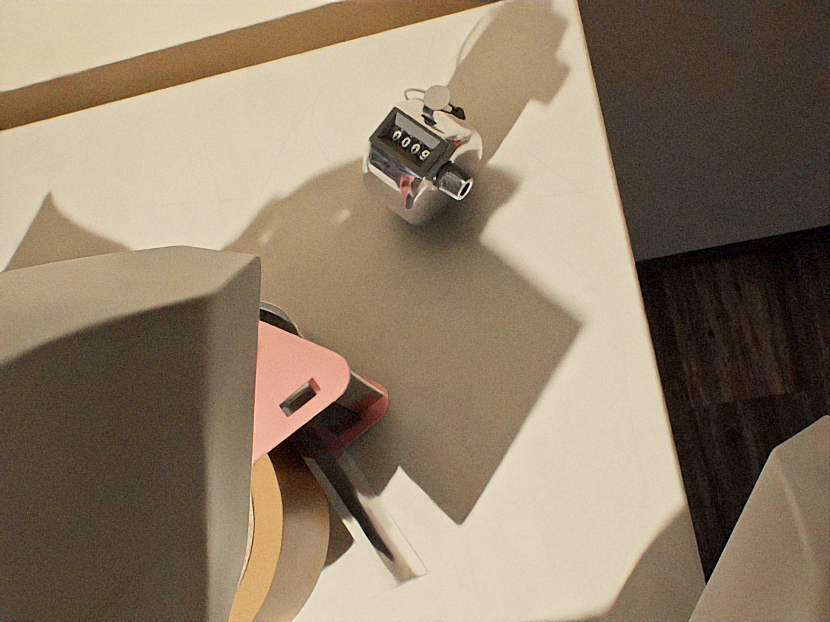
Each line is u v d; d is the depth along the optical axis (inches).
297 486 10.12
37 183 14.10
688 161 27.64
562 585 10.76
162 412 2.87
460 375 11.65
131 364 2.59
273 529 9.30
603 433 11.02
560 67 12.24
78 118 14.17
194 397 3.05
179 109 13.71
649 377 11.03
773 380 43.99
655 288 46.45
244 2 14.70
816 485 2.30
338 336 12.21
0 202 14.20
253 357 4.15
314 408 9.48
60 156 14.10
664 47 18.94
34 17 14.22
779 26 18.74
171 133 13.65
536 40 12.43
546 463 11.12
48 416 2.26
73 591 2.67
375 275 12.27
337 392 9.47
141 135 13.79
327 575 11.52
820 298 44.26
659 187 30.21
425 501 11.41
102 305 2.54
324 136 12.96
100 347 2.41
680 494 10.65
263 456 9.62
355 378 10.09
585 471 10.98
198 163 13.41
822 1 17.86
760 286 45.12
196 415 3.11
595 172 11.79
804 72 21.59
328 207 12.69
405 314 12.03
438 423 11.59
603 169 11.77
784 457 2.46
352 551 11.51
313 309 12.40
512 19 12.59
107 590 2.90
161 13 14.66
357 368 12.04
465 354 11.70
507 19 12.61
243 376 3.90
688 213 34.70
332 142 12.90
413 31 12.96
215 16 15.00
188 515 3.32
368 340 12.09
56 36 14.89
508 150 12.17
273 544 9.24
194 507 3.35
